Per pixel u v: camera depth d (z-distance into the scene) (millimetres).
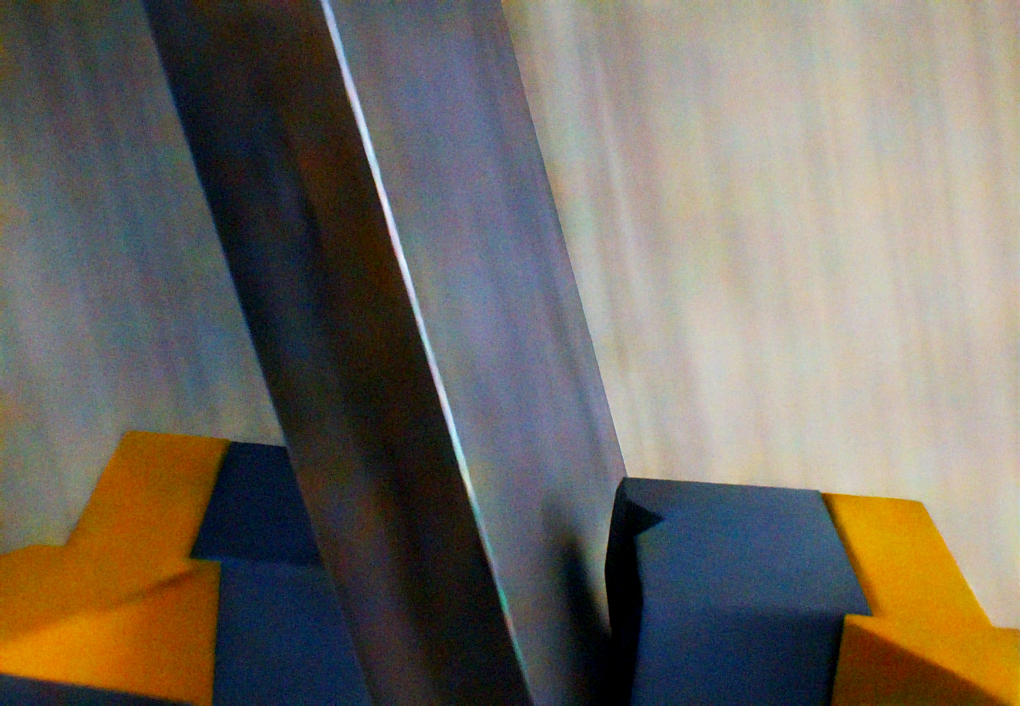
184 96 64
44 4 133
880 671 80
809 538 90
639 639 83
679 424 143
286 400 68
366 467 65
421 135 74
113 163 137
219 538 83
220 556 81
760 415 143
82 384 142
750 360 141
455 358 68
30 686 51
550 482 90
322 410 66
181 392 142
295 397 67
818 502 94
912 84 135
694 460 144
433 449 64
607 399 142
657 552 87
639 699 83
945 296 140
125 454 91
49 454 144
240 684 83
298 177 61
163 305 140
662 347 141
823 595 84
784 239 138
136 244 139
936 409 142
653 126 136
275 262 64
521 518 76
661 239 138
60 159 137
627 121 136
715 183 137
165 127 136
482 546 65
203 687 82
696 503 93
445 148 81
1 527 146
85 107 136
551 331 109
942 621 82
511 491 75
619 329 141
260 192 63
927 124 135
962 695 76
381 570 67
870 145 136
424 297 65
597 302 140
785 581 85
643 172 137
